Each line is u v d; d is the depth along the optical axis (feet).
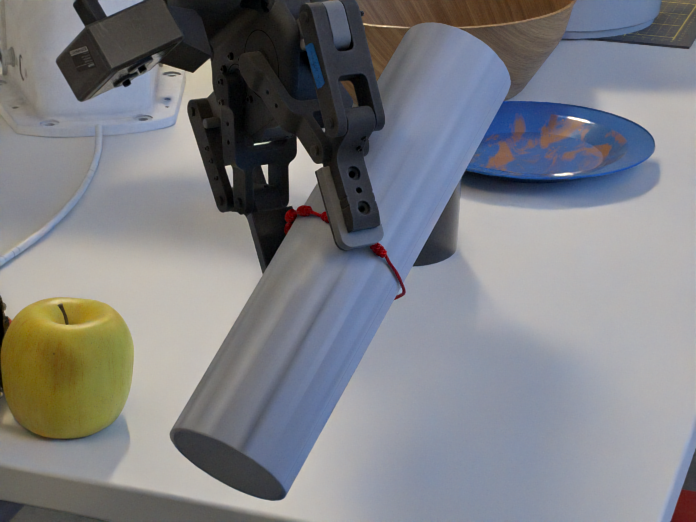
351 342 2.505
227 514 2.982
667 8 6.204
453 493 3.023
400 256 2.571
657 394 3.383
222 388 2.433
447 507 2.978
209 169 2.778
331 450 3.164
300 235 2.556
